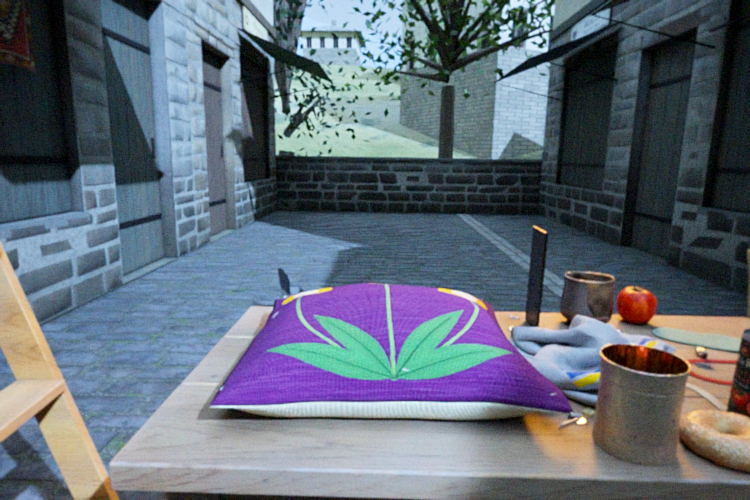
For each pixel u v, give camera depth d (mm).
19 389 916
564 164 7825
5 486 1475
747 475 458
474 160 8749
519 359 557
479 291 3728
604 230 6192
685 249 4528
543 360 624
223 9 5875
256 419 542
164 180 4592
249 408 509
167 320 2970
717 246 4093
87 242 3284
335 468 459
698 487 451
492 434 520
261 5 7642
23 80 2778
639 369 528
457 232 6692
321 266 4500
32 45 2647
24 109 2790
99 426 1805
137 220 4194
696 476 456
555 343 724
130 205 4090
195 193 5136
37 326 954
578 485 453
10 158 2684
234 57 6336
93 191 3328
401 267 4502
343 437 510
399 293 671
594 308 829
